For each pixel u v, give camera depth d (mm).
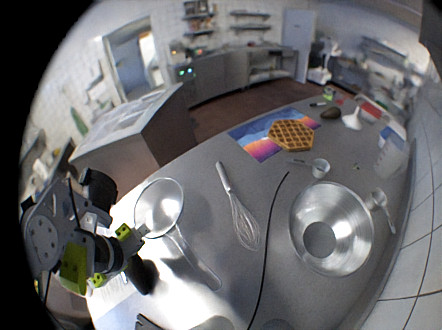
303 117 639
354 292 266
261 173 449
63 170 991
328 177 450
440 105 294
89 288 167
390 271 232
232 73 2252
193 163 466
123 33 1491
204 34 1776
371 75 2453
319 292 274
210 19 1459
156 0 663
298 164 474
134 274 219
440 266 96
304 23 2104
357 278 284
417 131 619
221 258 314
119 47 2470
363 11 1533
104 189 125
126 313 192
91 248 82
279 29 2526
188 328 215
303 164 475
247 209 384
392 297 168
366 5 1273
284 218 374
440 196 182
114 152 632
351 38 2478
